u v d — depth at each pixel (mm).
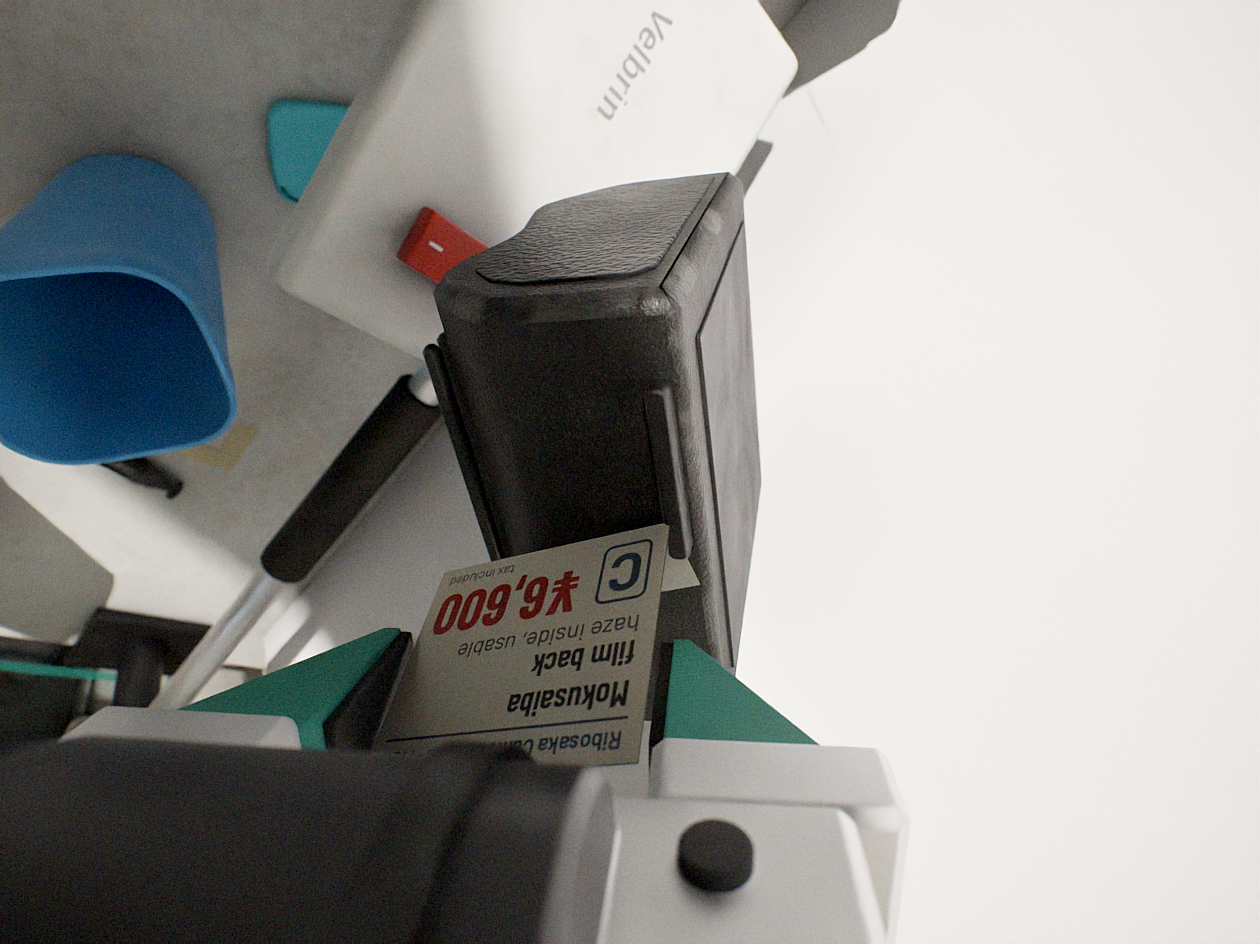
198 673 320
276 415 334
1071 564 173
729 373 131
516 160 192
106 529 344
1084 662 166
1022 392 192
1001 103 218
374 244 181
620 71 198
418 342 199
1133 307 180
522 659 99
